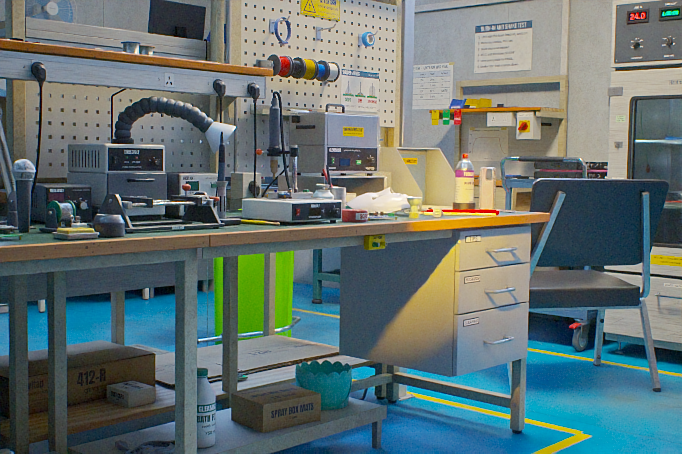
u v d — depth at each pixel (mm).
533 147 5699
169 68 2534
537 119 5399
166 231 2162
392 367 3652
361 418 2998
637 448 3137
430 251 2965
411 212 2803
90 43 2657
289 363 3542
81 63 2336
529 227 3184
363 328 3172
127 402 2911
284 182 3031
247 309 4434
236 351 3133
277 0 3107
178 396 2184
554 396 3818
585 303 3906
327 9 3282
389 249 3079
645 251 3856
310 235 2349
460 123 5663
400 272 3052
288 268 4568
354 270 3189
